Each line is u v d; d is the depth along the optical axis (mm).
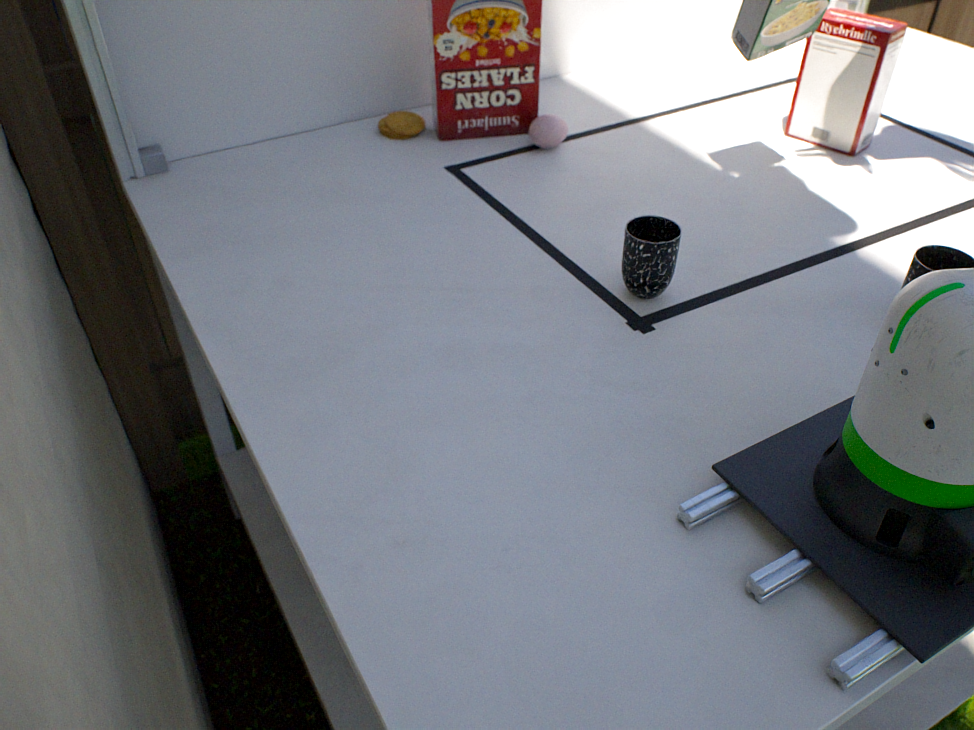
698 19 1856
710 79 1722
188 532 1898
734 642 692
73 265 1583
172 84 1356
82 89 1497
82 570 771
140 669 923
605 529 787
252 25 1369
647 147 1461
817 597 726
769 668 673
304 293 1105
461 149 1458
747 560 758
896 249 1186
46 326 1104
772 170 1387
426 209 1286
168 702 1043
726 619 709
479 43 1385
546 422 905
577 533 784
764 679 666
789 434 851
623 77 1734
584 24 1706
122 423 1899
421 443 880
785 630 701
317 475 844
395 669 674
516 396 939
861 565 721
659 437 885
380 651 687
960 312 606
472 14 1353
